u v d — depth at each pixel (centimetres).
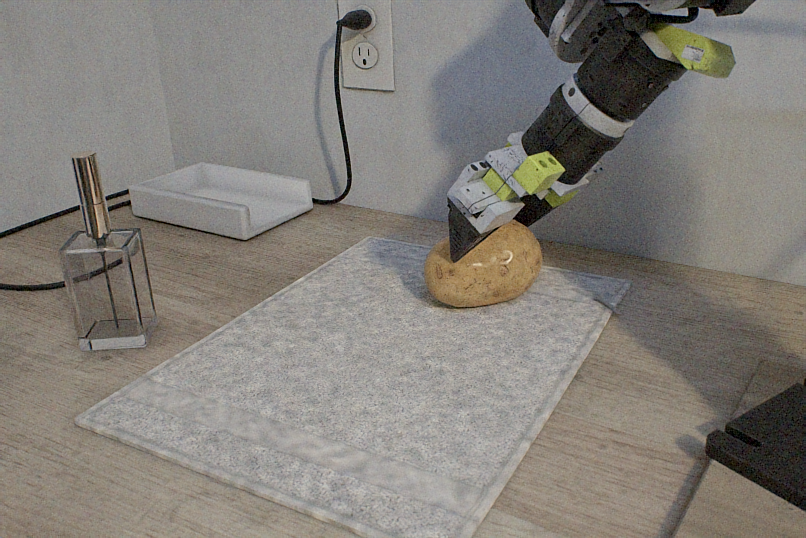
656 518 44.3
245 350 63.1
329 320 67.4
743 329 64.0
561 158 58.7
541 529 43.8
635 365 59.5
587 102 56.2
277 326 66.8
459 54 82.3
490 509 45.5
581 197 80.5
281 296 72.2
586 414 53.8
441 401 55.3
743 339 62.5
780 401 50.6
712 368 58.7
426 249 81.5
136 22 103.1
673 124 73.0
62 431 54.3
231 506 46.5
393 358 61.1
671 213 76.0
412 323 66.3
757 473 44.6
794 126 67.5
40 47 92.6
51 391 59.2
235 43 98.5
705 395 55.4
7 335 67.9
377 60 87.4
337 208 95.7
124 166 105.7
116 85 102.3
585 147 57.9
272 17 93.9
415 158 89.9
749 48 67.3
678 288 71.5
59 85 95.5
